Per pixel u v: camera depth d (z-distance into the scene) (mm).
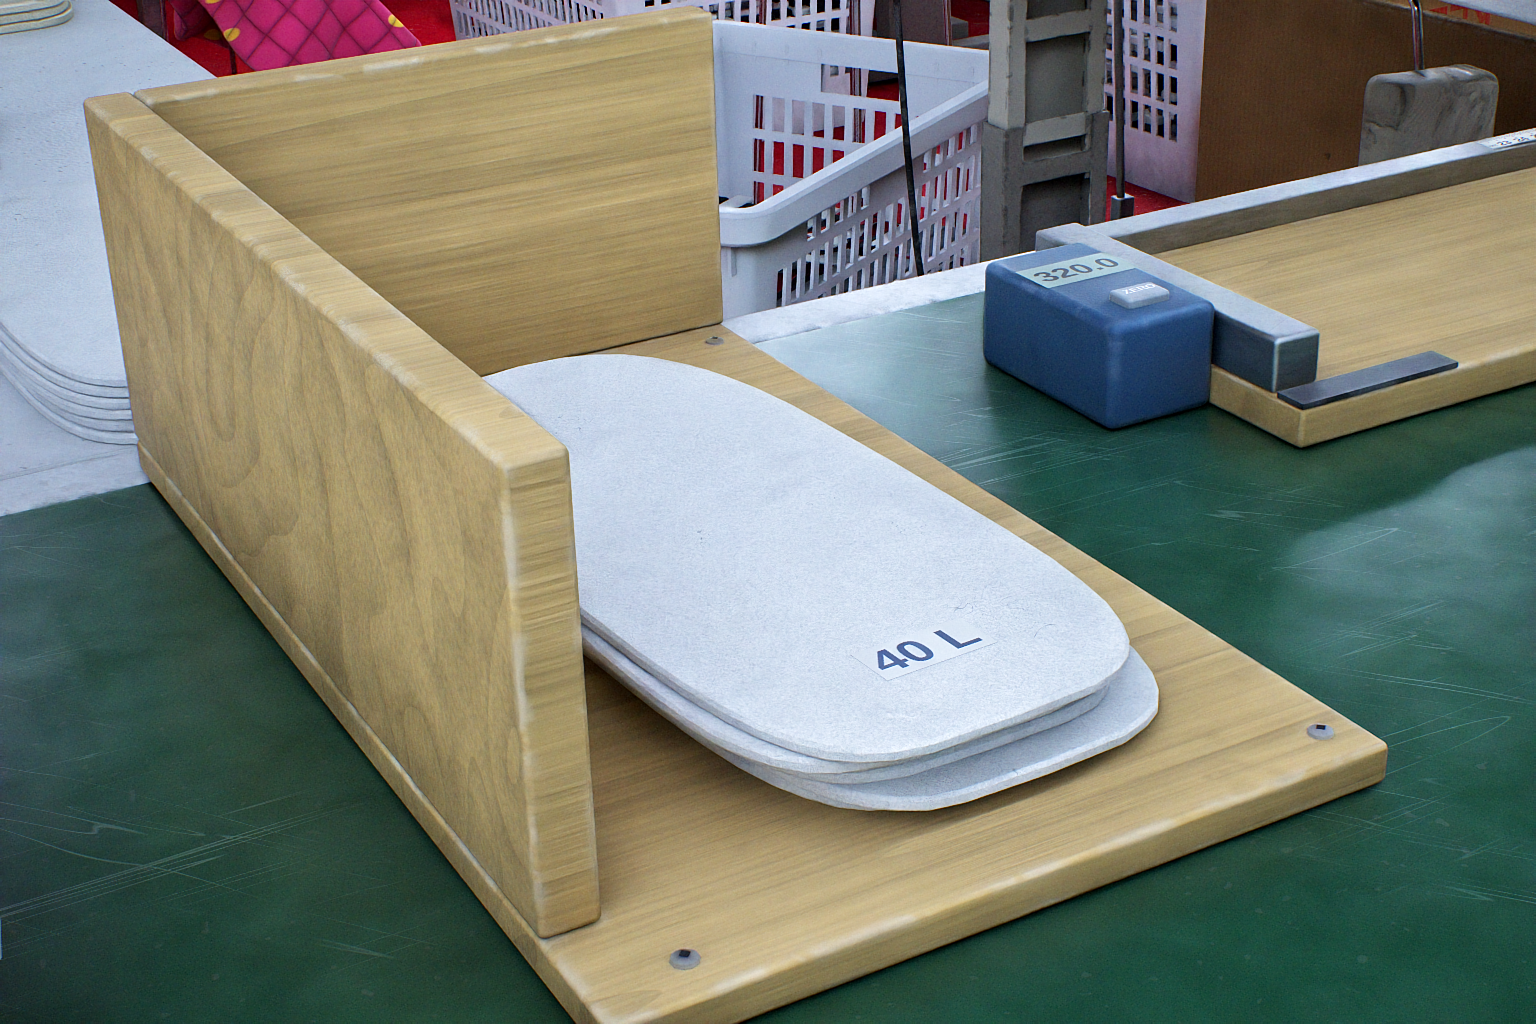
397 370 507
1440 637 651
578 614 482
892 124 2815
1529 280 869
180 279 662
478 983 518
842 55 2819
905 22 4091
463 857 547
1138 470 759
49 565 716
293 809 585
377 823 579
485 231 794
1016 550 621
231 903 549
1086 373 789
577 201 807
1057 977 514
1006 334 828
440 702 533
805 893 525
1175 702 598
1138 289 789
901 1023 501
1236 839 562
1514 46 2311
